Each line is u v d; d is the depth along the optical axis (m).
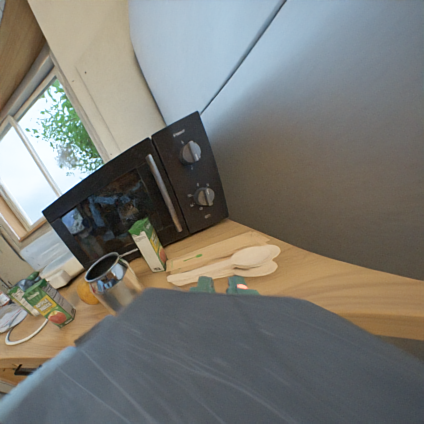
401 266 0.117
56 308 0.228
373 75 0.096
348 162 0.110
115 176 0.251
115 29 0.376
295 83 0.118
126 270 0.147
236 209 0.322
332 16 0.102
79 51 0.411
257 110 0.152
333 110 0.107
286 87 0.123
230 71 0.160
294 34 0.113
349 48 0.099
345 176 0.114
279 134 0.143
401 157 0.097
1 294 0.632
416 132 0.093
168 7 0.210
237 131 0.200
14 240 0.862
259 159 0.187
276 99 0.132
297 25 0.112
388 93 0.094
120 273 0.139
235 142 0.218
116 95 0.463
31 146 0.704
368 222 0.116
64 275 0.396
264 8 0.123
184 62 0.221
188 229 0.291
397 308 0.078
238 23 0.139
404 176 0.099
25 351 0.219
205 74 0.195
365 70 0.097
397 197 0.104
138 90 0.449
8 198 0.841
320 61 0.107
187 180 0.243
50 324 0.268
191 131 0.205
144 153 0.229
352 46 0.098
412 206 0.102
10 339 0.286
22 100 0.584
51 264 0.558
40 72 0.521
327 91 0.107
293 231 0.181
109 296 0.133
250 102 0.155
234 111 0.184
